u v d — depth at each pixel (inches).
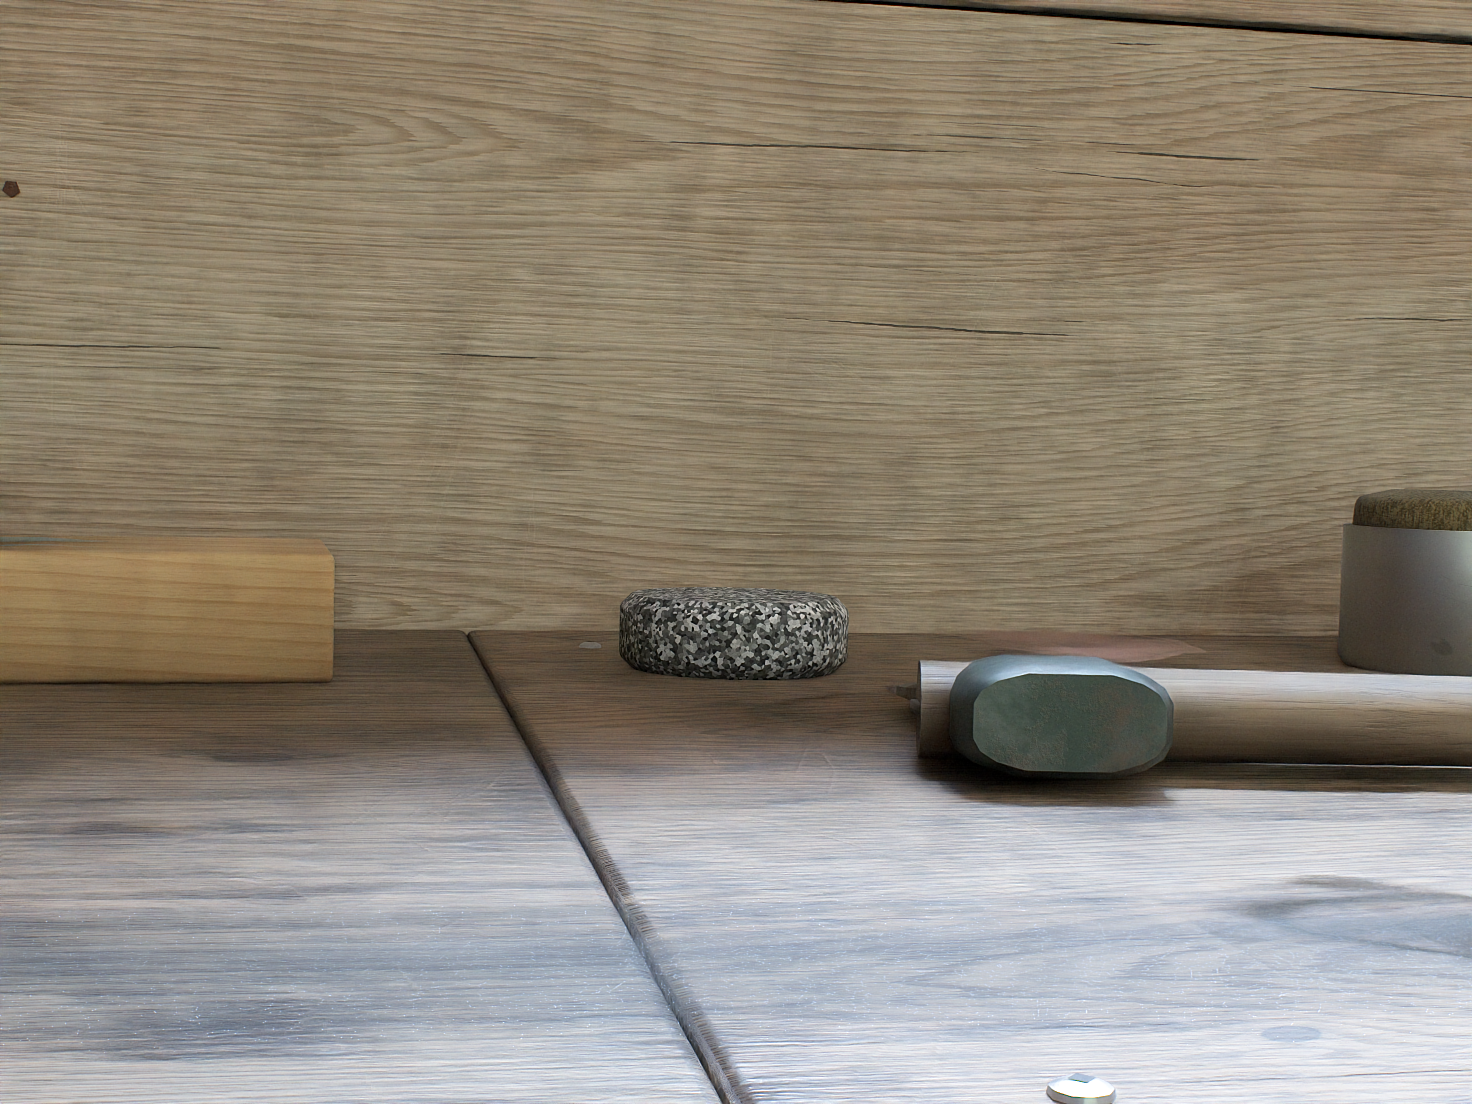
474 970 10.91
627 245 30.50
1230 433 32.54
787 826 15.25
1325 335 32.74
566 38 30.13
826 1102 8.87
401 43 29.68
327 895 12.59
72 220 28.97
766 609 24.56
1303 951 11.80
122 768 17.09
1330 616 33.07
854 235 31.16
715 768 17.88
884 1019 10.18
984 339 31.66
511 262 30.19
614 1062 9.36
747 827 15.17
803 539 31.30
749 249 30.86
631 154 30.43
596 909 12.40
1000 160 31.52
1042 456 31.96
